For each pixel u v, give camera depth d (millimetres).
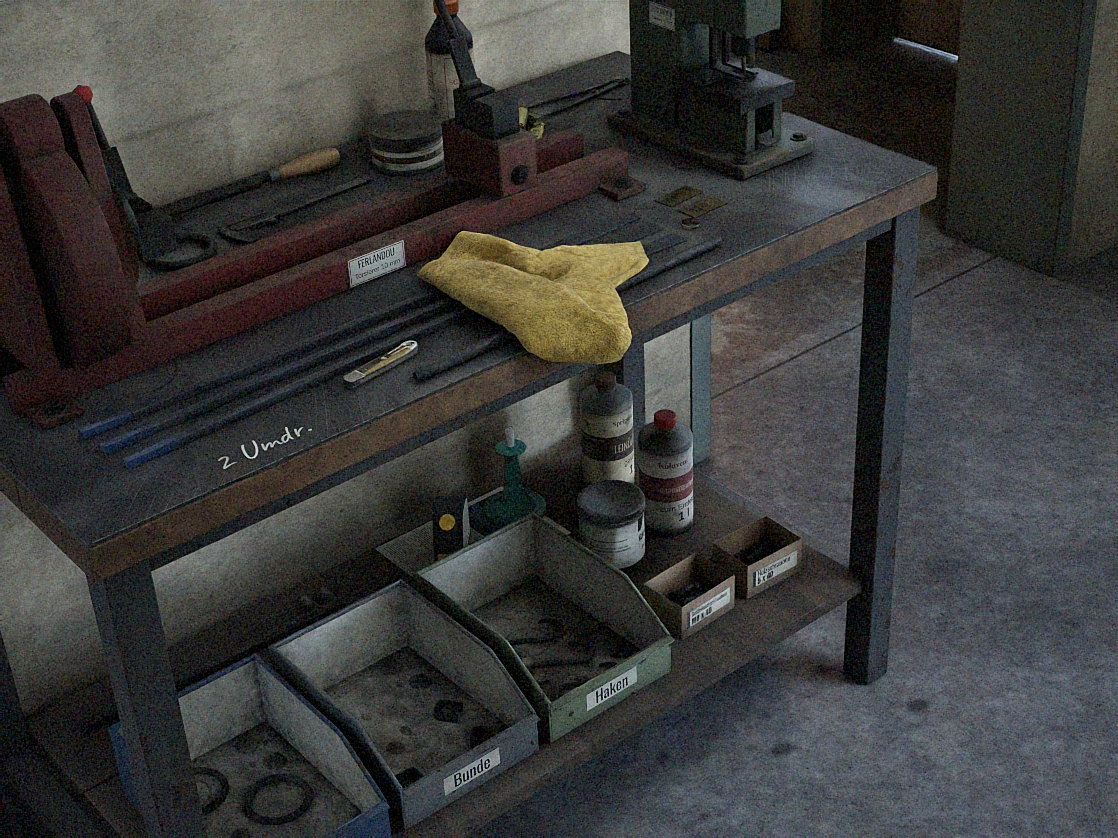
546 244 2141
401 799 2184
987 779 2530
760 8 2219
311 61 2374
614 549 2606
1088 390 3431
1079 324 3656
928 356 3569
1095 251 3918
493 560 2571
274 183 2334
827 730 2635
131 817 2251
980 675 2725
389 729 2369
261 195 2302
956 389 3455
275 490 1764
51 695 2503
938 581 2933
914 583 2932
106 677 2556
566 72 2638
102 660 2539
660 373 3102
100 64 2173
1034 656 2758
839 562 2693
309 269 2022
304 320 2001
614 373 2934
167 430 1809
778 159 2302
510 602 2596
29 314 1799
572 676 2447
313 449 1777
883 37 5152
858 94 4795
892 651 2784
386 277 2084
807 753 2594
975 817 2467
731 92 2272
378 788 2170
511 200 2173
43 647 2462
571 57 2677
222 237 2198
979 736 2608
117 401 1864
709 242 2100
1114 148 3802
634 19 2376
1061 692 2683
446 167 2233
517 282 1954
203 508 1713
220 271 2041
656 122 2409
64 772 2332
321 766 2293
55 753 2361
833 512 3117
